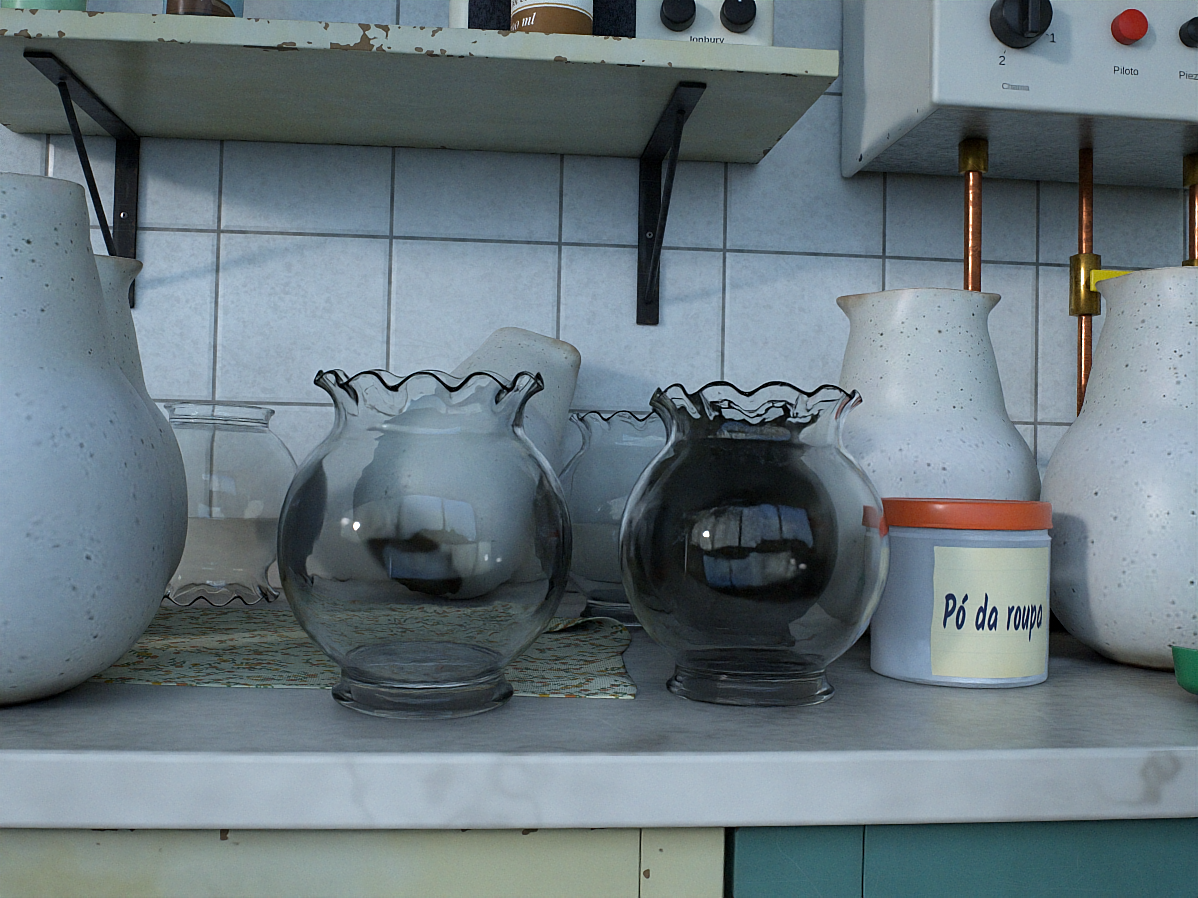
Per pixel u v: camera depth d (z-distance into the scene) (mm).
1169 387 661
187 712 517
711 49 833
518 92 894
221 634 747
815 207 1098
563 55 823
